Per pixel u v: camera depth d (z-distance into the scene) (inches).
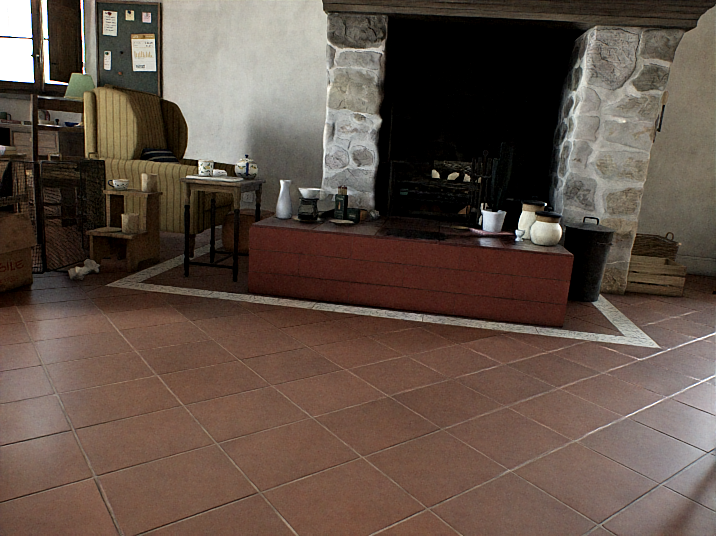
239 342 87.42
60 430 58.49
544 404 73.56
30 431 57.87
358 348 88.82
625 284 139.07
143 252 128.77
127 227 123.48
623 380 83.92
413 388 75.44
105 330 88.32
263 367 78.59
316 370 78.93
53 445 55.71
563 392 77.86
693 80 164.63
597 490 55.03
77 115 193.05
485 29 136.08
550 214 111.82
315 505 49.52
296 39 177.89
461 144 165.18
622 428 68.47
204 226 148.15
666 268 141.25
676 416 72.91
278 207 122.40
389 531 46.85
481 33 155.59
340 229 114.32
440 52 158.77
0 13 205.86
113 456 54.58
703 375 88.44
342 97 139.00
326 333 94.68
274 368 78.53
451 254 108.20
